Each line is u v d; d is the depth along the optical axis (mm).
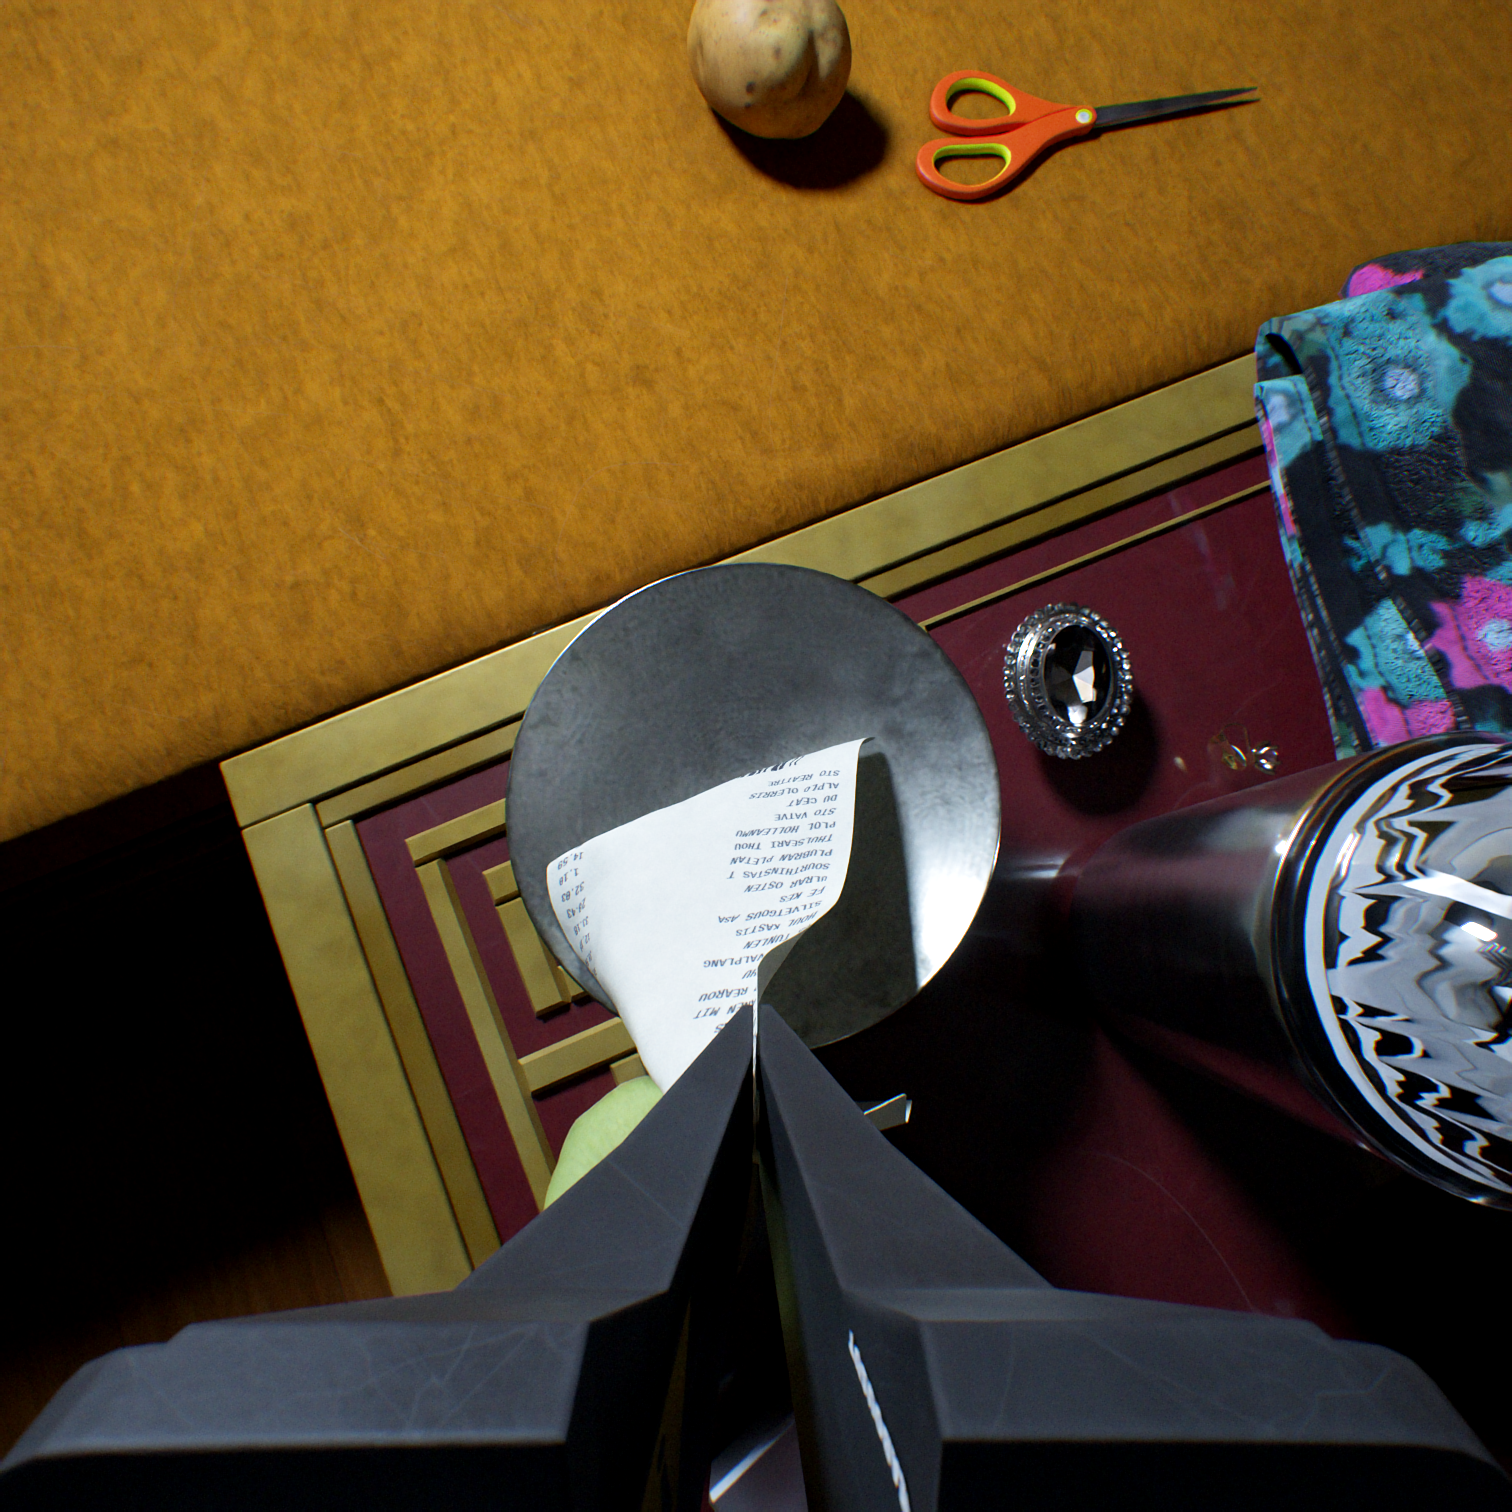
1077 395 455
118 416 435
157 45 471
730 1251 94
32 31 472
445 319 447
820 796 190
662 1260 67
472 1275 65
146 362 440
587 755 213
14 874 426
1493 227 476
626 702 217
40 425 433
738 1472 205
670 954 165
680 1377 68
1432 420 236
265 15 475
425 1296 59
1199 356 463
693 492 436
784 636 220
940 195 464
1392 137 478
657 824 197
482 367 444
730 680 221
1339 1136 144
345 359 443
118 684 413
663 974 161
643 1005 158
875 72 478
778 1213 94
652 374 445
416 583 425
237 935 828
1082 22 486
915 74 478
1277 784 168
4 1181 787
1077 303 457
